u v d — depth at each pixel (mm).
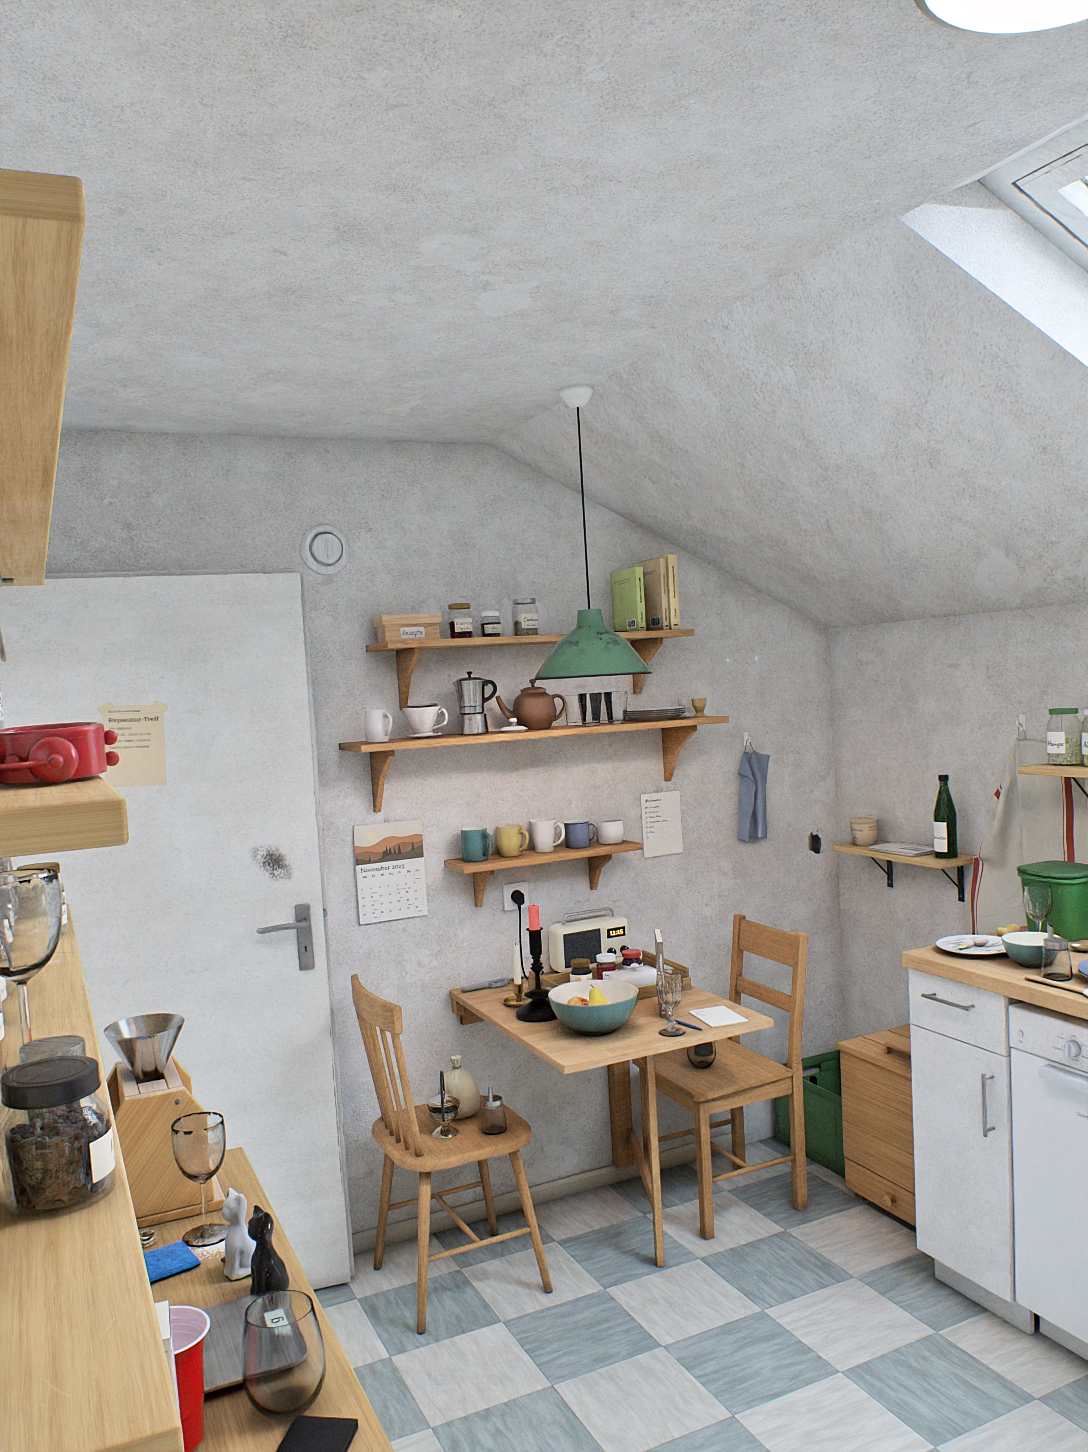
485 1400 2537
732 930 3810
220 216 1656
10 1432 459
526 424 3134
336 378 2567
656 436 2917
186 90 1300
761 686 3838
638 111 1417
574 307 2170
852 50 1296
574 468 3328
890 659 3680
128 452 2943
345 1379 1216
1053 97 1427
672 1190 3541
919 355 2148
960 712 3419
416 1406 2528
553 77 1324
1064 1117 2450
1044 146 1744
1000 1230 2633
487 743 3406
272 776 2969
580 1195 3544
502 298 2095
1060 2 1139
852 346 2199
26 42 1178
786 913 3907
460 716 3225
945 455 2486
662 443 2946
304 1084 3021
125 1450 451
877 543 3088
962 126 1498
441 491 3323
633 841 3634
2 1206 676
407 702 3260
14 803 443
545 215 1727
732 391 2545
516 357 2486
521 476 3434
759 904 3856
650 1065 3044
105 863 2836
